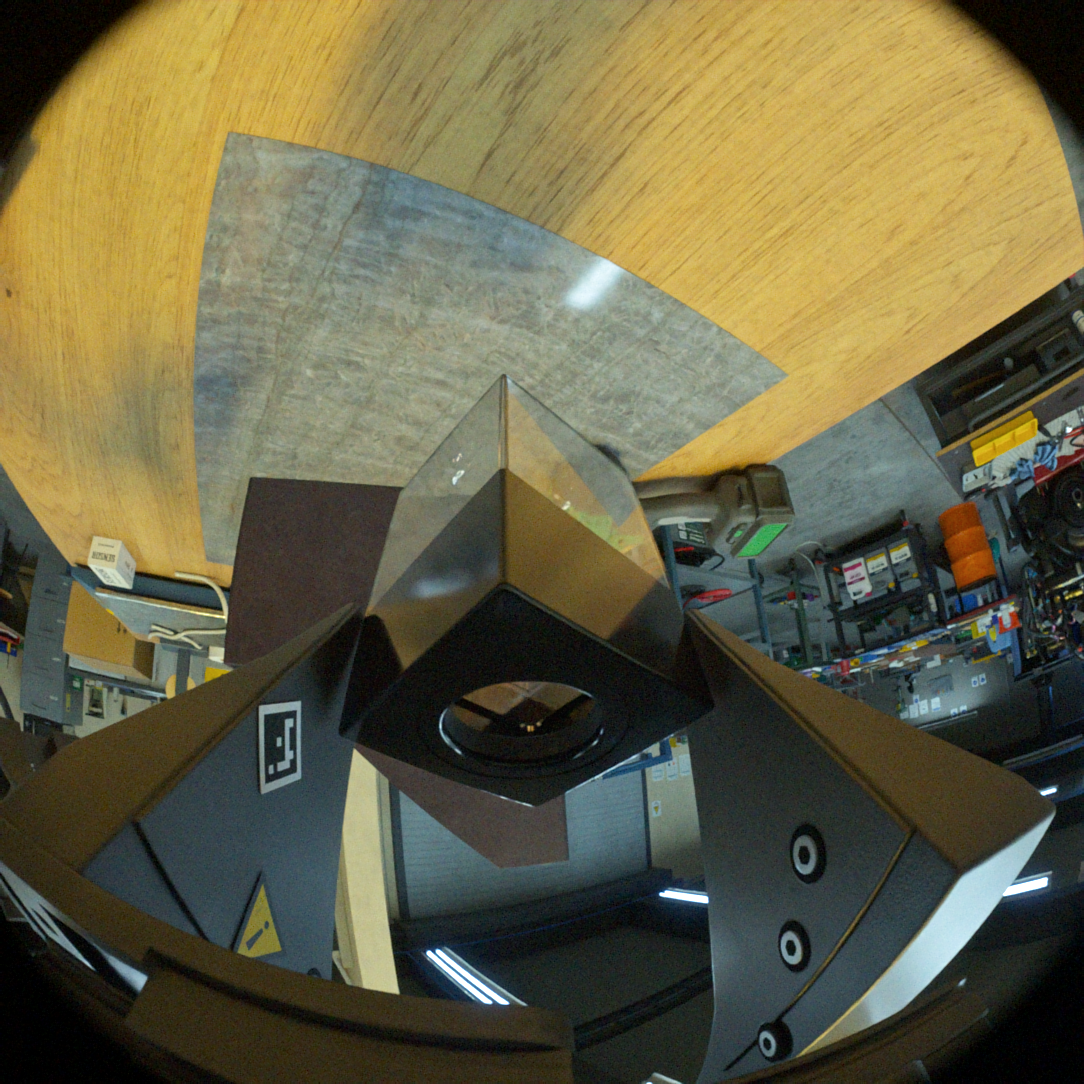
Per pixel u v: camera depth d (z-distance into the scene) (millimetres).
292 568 405
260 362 294
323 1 93
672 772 6082
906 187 176
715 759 78
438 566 78
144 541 532
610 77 148
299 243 216
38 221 124
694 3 106
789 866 50
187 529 512
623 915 4397
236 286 231
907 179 171
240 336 268
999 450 1221
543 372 339
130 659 1210
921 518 3003
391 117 160
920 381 1415
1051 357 1002
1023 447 1230
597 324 298
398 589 89
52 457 330
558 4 112
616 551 91
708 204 214
